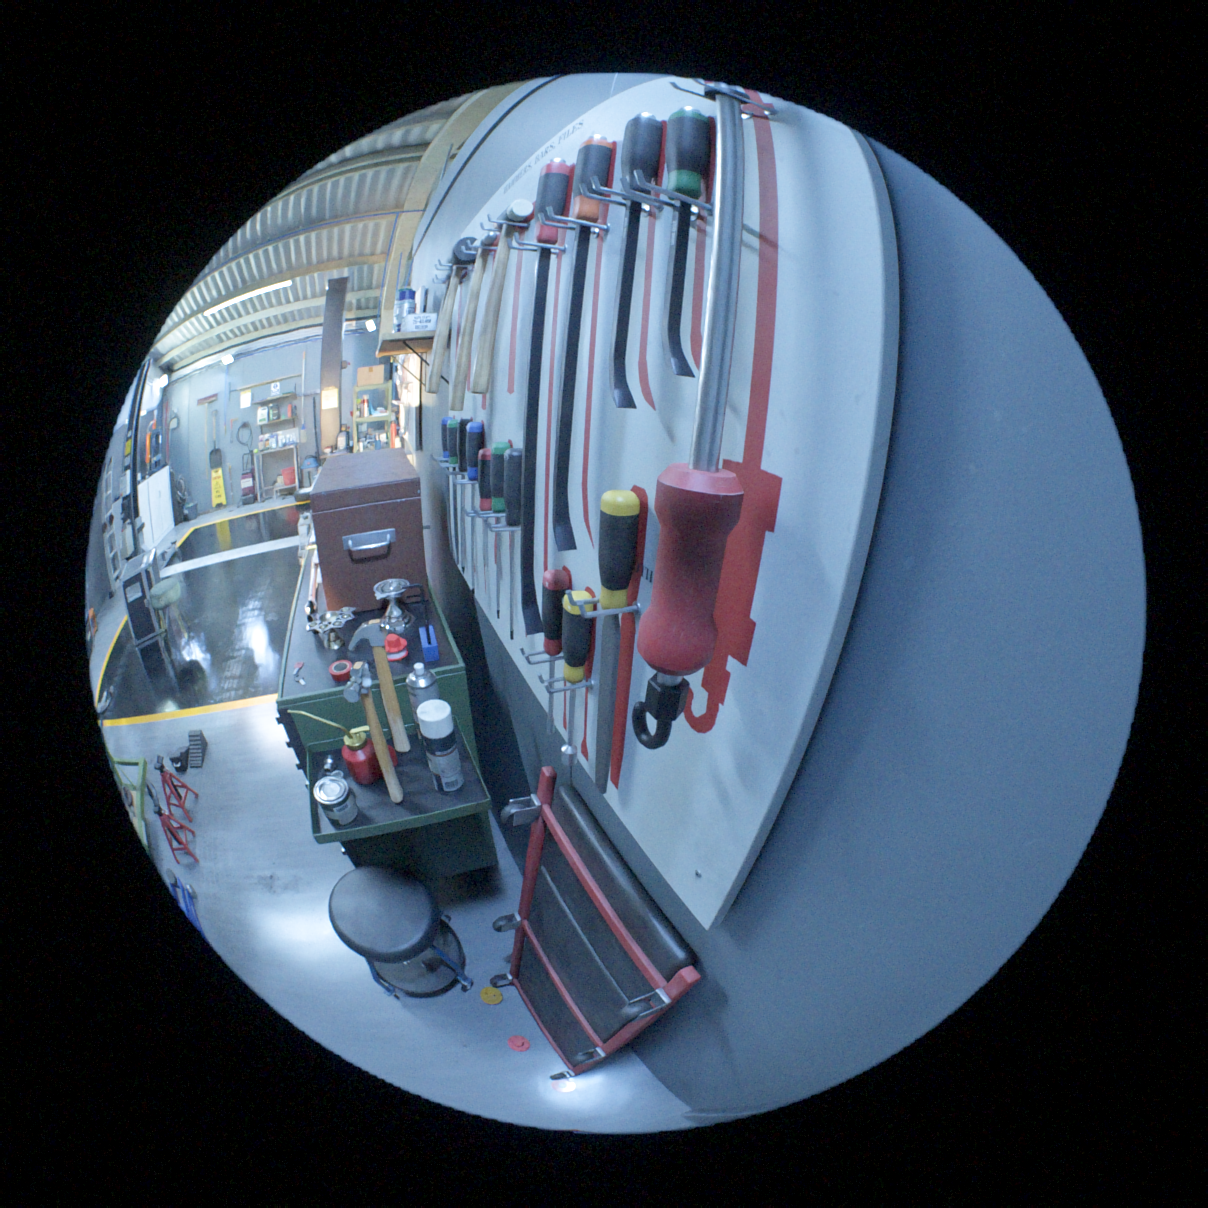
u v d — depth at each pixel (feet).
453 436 3.037
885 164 0.399
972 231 0.342
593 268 1.240
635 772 1.557
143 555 7.818
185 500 17.495
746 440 0.881
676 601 0.880
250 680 7.427
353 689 2.157
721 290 0.668
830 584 0.771
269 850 4.342
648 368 1.114
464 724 3.615
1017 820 0.509
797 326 0.698
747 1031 1.282
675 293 0.851
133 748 4.509
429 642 3.441
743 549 0.950
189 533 15.402
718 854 1.187
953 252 0.424
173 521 16.293
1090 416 0.309
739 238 0.625
